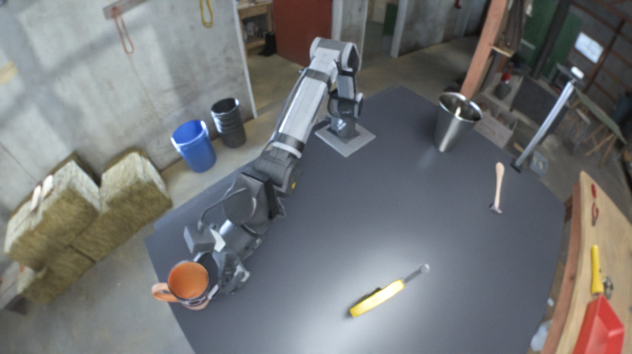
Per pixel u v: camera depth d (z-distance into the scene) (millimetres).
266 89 2627
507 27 1393
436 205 637
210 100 1778
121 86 1136
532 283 451
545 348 375
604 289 341
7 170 590
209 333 417
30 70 521
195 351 384
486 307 436
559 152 2102
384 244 566
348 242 571
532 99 1964
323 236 582
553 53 2757
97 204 1112
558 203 621
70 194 866
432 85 2814
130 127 1363
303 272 523
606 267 401
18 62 425
